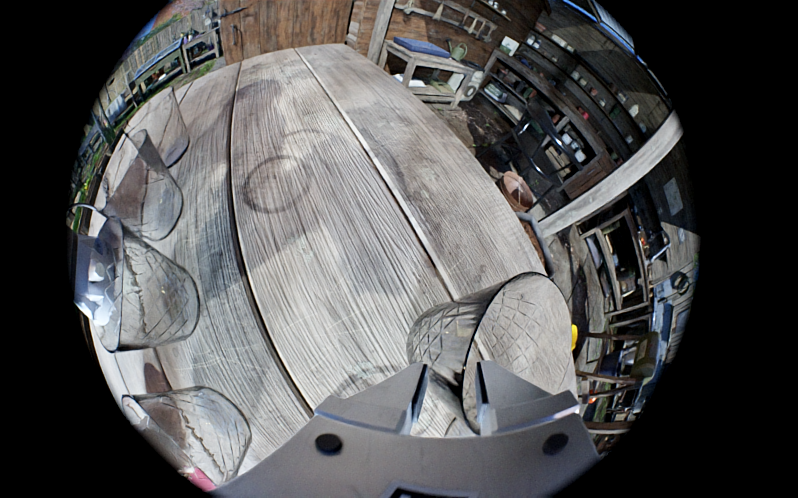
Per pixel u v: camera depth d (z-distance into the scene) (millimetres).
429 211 189
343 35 1149
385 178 197
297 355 117
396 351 133
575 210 551
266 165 172
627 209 857
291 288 136
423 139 234
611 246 1260
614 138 966
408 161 211
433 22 1077
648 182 639
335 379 115
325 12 804
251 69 258
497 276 178
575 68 935
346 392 112
